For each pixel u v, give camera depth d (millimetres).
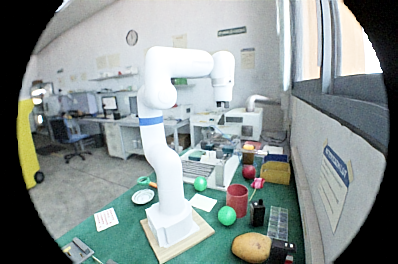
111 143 2999
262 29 2205
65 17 3212
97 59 3686
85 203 1766
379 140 184
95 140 3666
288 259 350
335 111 373
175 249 455
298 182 638
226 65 513
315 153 535
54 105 4242
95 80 3700
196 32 2596
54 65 4646
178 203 490
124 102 3612
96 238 494
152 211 519
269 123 2472
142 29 2993
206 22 2493
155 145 532
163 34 2841
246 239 415
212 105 2779
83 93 3785
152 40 2960
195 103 2901
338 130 345
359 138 245
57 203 1718
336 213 299
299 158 814
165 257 429
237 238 430
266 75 2334
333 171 351
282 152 1240
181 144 2773
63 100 4388
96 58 3694
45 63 4938
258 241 406
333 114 385
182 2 2563
